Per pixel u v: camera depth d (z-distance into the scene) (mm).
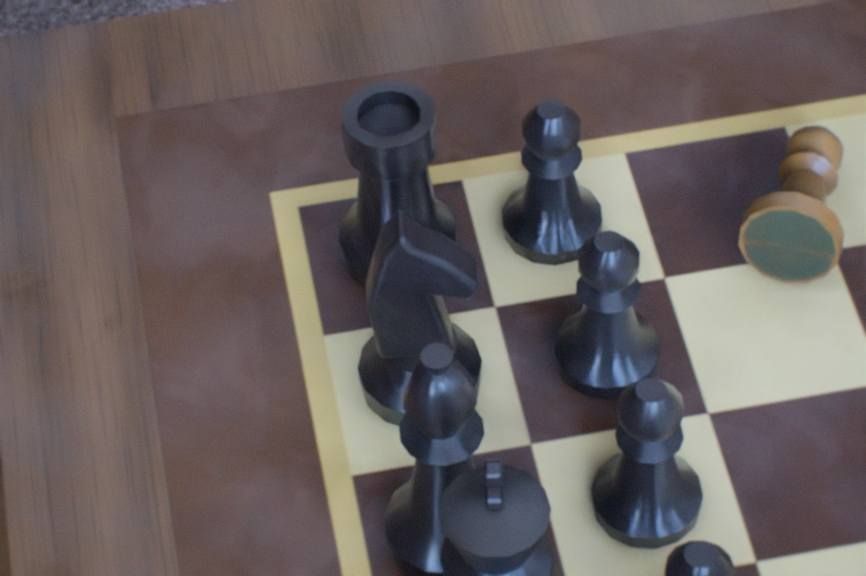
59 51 786
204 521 666
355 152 681
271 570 655
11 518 670
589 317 676
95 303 717
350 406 689
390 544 650
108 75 778
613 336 677
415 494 638
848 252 717
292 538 661
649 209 731
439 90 767
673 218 728
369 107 690
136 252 729
